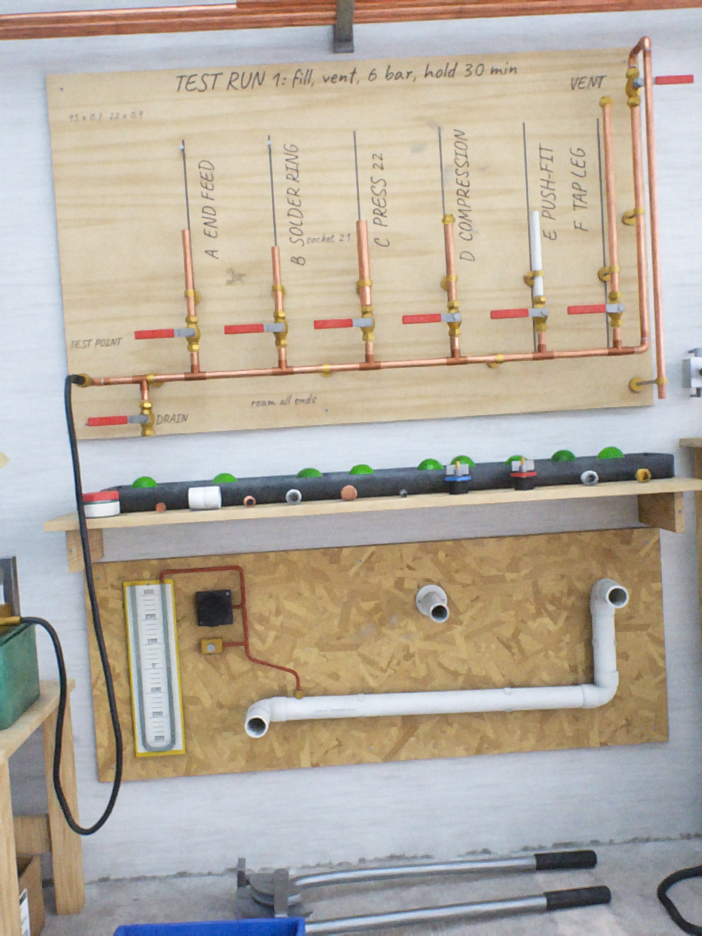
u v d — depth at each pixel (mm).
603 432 1884
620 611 1885
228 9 1711
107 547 1861
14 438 1844
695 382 1813
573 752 1914
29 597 1860
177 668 1851
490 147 1831
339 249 1830
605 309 1760
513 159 1834
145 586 1841
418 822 1910
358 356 1842
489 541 1869
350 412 1847
